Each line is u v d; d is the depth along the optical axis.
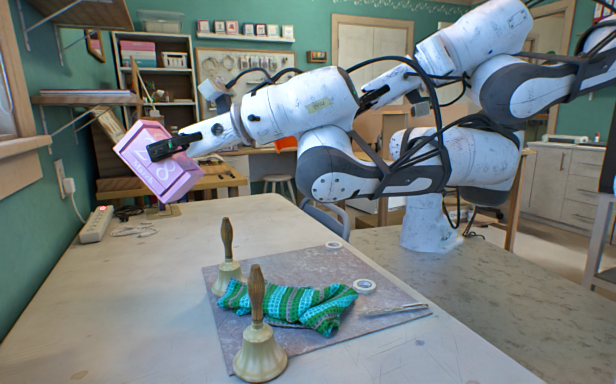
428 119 2.707
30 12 0.959
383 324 0.591
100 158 1.415
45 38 1.063
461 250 1.077
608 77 0.548
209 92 0.531
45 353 0.542
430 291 0.842
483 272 0.932
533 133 5.285
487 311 0.756
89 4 0.976
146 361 0.520
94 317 0.634
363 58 3.882
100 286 0.748
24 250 0.739
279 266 0.818
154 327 0.601
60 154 1.069
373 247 1.114
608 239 2.755
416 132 0.981
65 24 1.178
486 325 0.708
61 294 0.718
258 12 3.336
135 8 2.944
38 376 0.494
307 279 0.753
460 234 1.211
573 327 0.696
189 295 0.704
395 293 0.689
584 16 3.162
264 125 0.533
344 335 0.565
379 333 0.573
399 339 0.557
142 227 1.121
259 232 1.057
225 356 0.522
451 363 0.503
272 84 0.551
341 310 0.599
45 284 0.761
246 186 3.131
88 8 1.013
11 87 0.755
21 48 0.862
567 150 2.932
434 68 0.567
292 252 0.896
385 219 2.061
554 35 4.972
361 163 0.527
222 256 0.889
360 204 3.713
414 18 4.017
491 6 0.559
